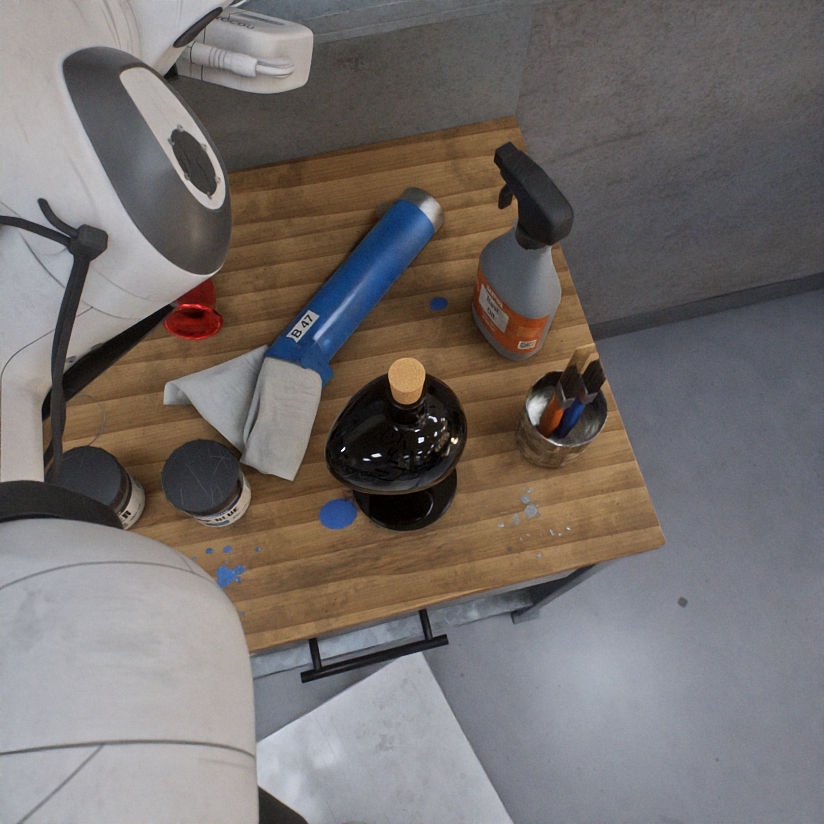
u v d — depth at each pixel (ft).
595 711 5.423
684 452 6.047
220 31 1.538
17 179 1.083
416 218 3.049
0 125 1.039
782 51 3.571
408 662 3.110
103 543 0.862
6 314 1.247
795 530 5.863
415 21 2.234
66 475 2.575
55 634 0.758
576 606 5.651
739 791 5.273
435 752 3.005
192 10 1.360
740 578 5.739
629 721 5.406
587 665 5.520
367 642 4.849
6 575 0.806
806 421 6.148
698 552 5.796
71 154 1.106
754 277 5.967
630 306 5.889
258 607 2.739
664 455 6.036
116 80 1.142
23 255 1.192
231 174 3.321
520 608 4.968
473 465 2.921
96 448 2.607
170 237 1.189
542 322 2.738
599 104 3.600
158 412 2.968
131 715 0.741
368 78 3.041
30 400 1.328
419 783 2.969
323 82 3.002
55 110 1.095
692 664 5.536
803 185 4.805
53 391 1.270
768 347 6.350
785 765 5.330
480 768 2.990
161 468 2.896
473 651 5.536
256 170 3.330
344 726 3.030
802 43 3.552
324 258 3.199
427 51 2.988
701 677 5.509
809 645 5.593
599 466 2.929
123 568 0.832
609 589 5.695
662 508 5.899
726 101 3.820
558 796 5.244
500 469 2.918
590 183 4.190
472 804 2.949
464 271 3.191
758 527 5.865
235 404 2.895
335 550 2.808
